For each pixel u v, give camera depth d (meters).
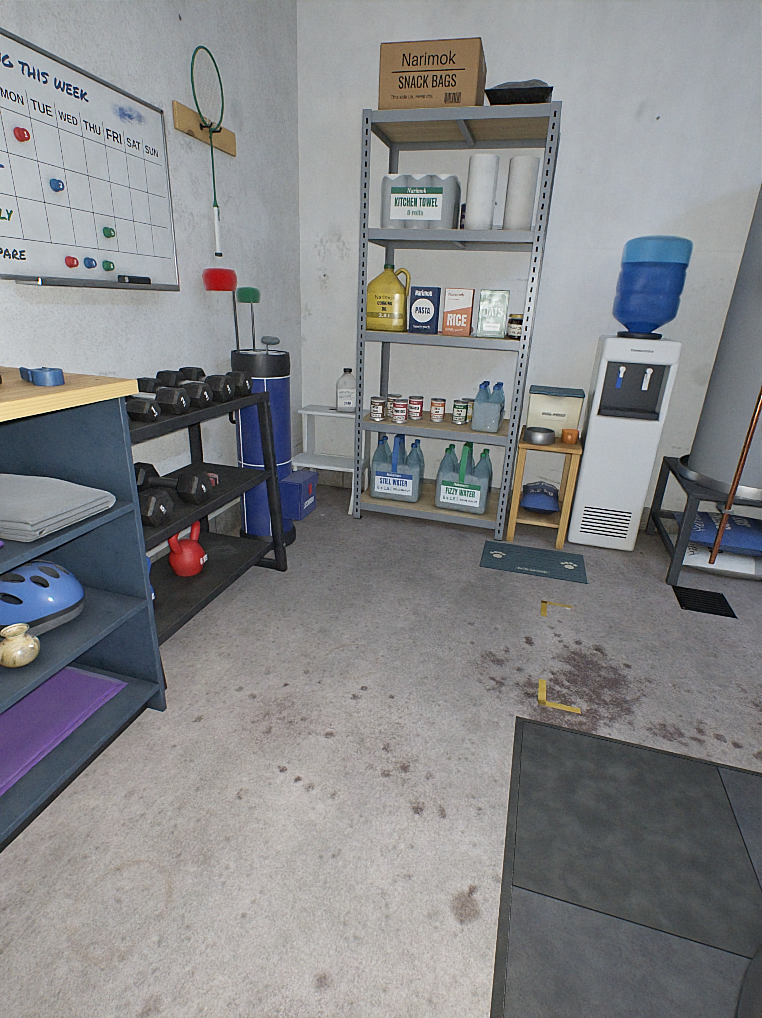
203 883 1.046
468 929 0.991
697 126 2.224
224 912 0.999
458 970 0.929
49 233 1.427
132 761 1.308
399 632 1.869
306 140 2.657
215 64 1.928
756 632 1.974
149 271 1.797
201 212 2.035
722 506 2.077
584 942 0.974
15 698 1.005
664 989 0.912
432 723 1.472
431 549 2.509
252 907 1.009
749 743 1.457
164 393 1.555
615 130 2.304
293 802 1.223
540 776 1.315
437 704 1.543
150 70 1.698
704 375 2.529
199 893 1.028
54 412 1.209
